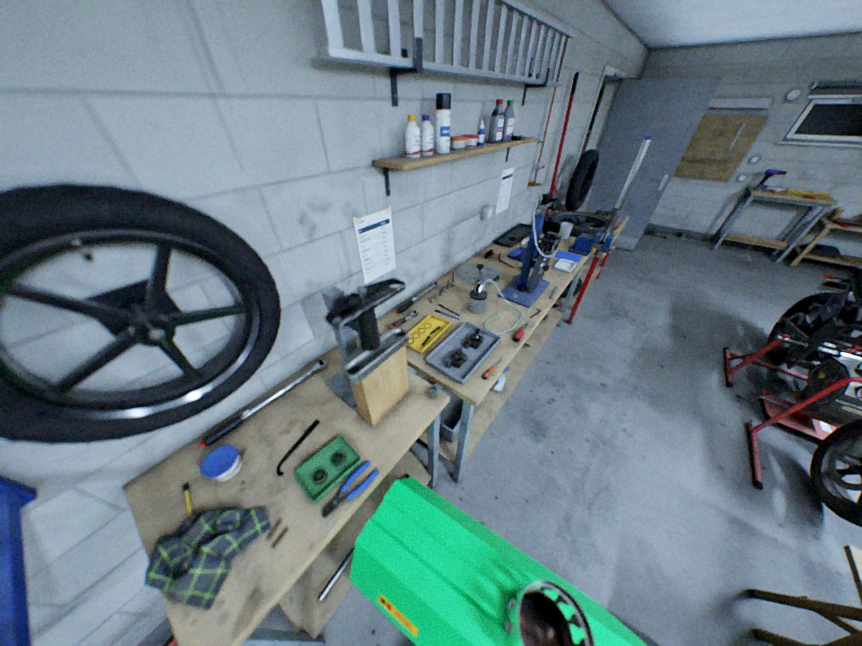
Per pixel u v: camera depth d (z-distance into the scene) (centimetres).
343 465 84.9
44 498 68.2
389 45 82.4
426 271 163.2
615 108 346.3
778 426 192.7
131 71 53.3
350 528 131.6
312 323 112.0
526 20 128.2
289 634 89.2
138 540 91.0
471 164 156.0
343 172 96.5
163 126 59.4
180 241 58.7
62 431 55.5
